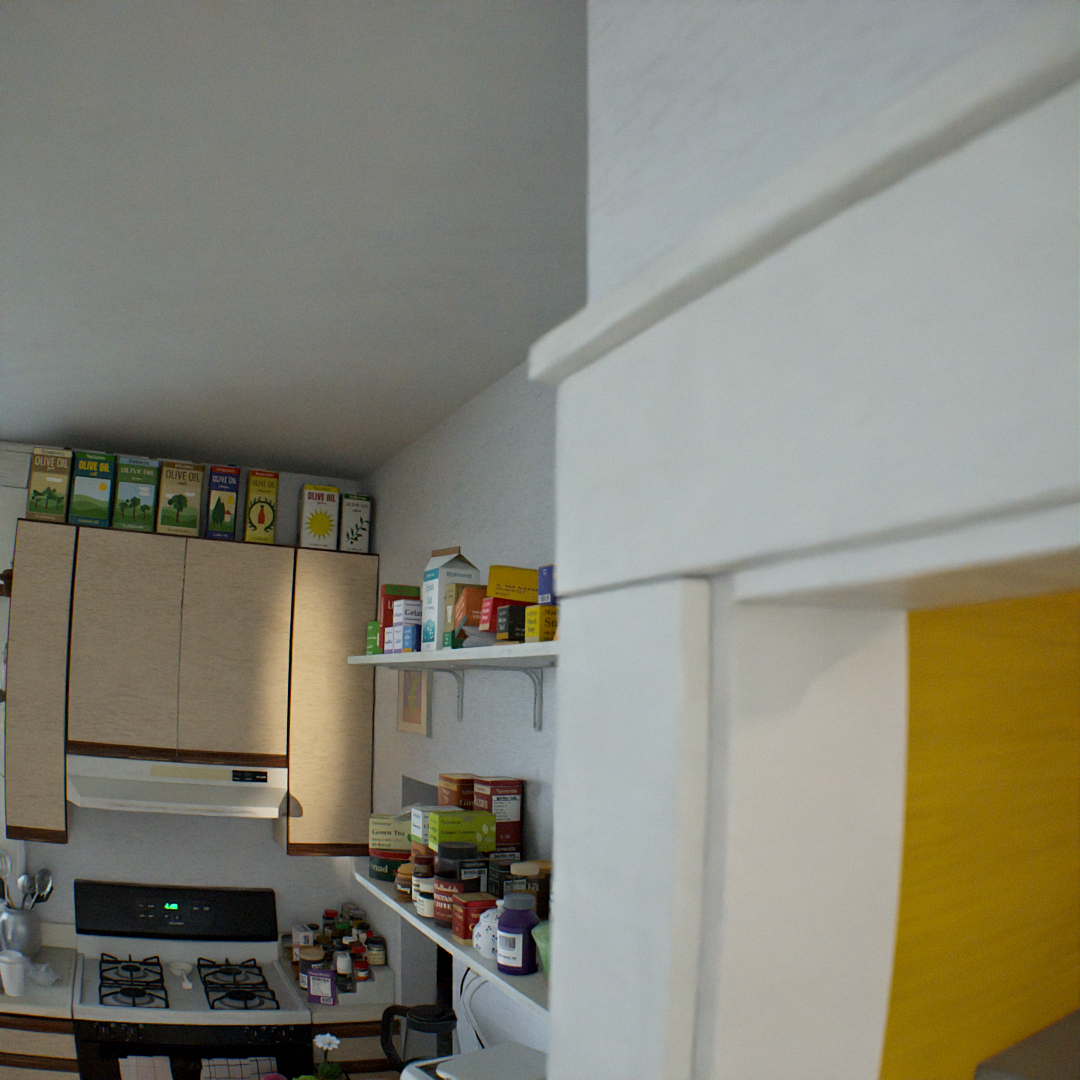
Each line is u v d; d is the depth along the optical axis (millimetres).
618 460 480
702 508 408
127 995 2361
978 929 495
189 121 1181
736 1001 384
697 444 416
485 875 1736
